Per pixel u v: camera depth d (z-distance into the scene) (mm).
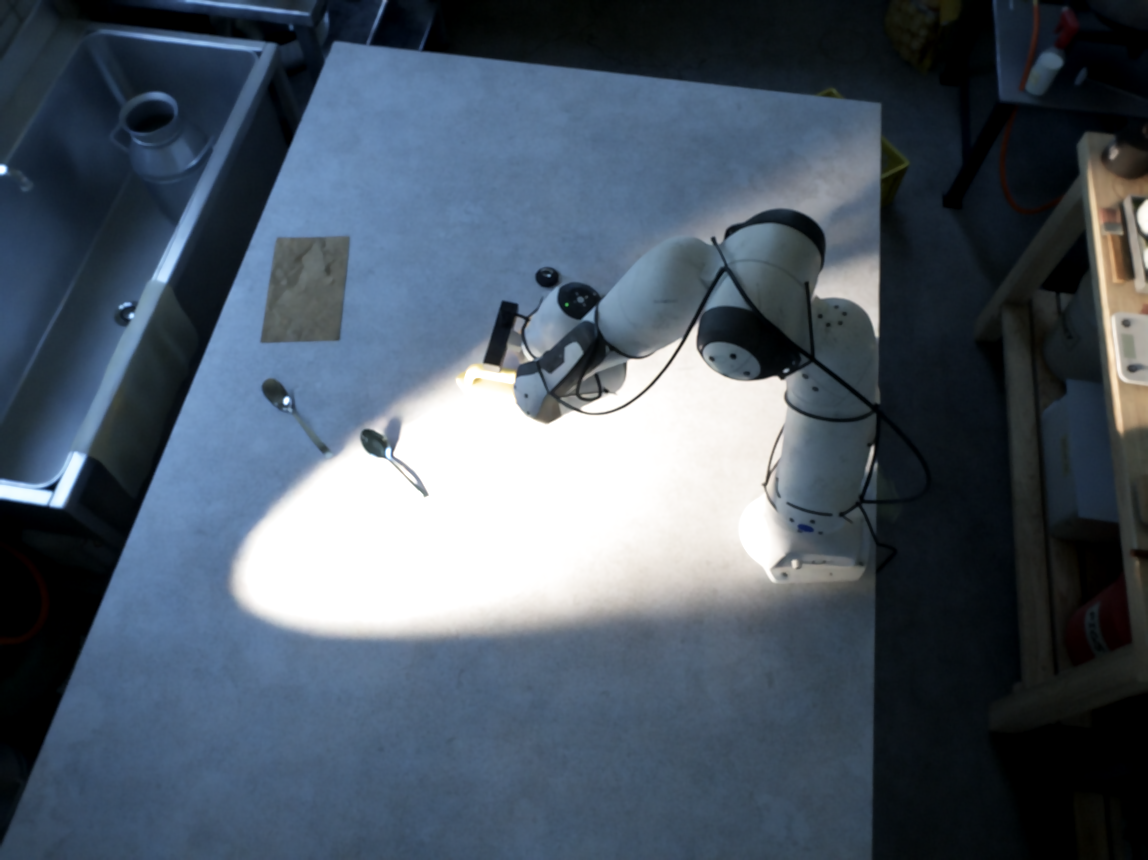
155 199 2150
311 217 1871
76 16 2164
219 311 2046
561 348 1194
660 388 1681
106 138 2195
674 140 1966
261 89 2011
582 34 3317
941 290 2786
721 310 963
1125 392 1757
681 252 1023
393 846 1327
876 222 1860
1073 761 2155
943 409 2594
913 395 2616
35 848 1328
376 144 1964
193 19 2566
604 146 1959
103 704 1422
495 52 3276
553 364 1219
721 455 1617
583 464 1610
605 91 2035
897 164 2838
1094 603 1979
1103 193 1987
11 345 1978
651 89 2037
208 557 1533
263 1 2063
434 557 1531
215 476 1602
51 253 2062
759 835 1332
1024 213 2715
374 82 2051
